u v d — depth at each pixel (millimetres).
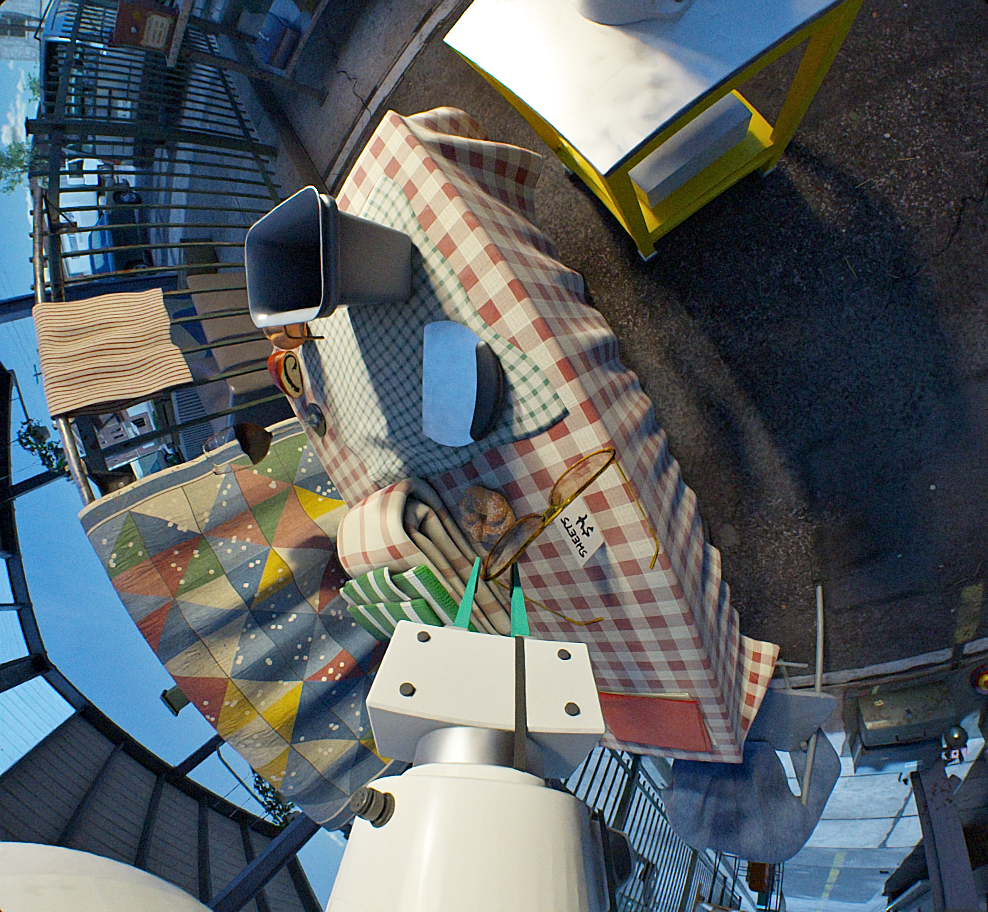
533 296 315
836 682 826
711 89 186
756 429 783
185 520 488
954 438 438
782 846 378
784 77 359
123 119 557
